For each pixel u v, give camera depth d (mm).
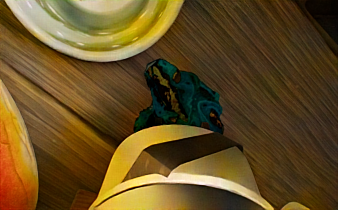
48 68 157
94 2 136
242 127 183
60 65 157
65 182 191
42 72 158
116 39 140
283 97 176
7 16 144
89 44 138
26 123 170
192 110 168
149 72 156
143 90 167
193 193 69
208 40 157
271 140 189
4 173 138
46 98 165
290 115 182
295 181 207
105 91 165
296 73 169
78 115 176
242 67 165
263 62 165
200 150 94
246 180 103
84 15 138
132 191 74
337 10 124
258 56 163
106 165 188
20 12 123
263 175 202
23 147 152
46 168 185
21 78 159
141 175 79
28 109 166
